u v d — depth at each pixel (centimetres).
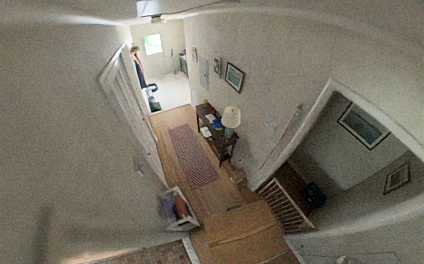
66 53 30.2
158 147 278.0
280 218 171.4
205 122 229.4
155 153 226.8
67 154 24.8
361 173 112.3
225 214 120.5
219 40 152.4
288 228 158.2
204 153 267.0
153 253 138.5
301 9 52.2
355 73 45.4
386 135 77.4
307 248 107.4
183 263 131.9
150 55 482.6
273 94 110.4
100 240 22.2
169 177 229.0
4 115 9.2
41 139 17.3
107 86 78.7
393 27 15.6
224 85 184.7
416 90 19.6
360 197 89.1
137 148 101.8
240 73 139.9
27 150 13.2
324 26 49.7
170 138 296.8
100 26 70.2
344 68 50.1
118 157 59.4
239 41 122.1
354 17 28.3
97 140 43.8
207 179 226.6
